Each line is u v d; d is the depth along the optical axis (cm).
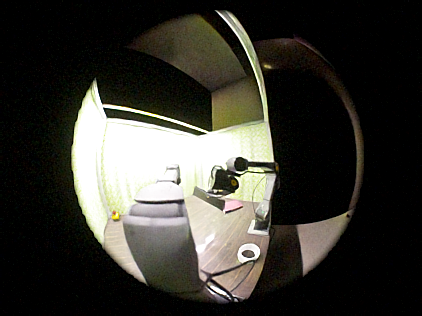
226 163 30.0
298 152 75.6
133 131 46.0
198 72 101.2
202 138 120.1
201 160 120.7
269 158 68.7
